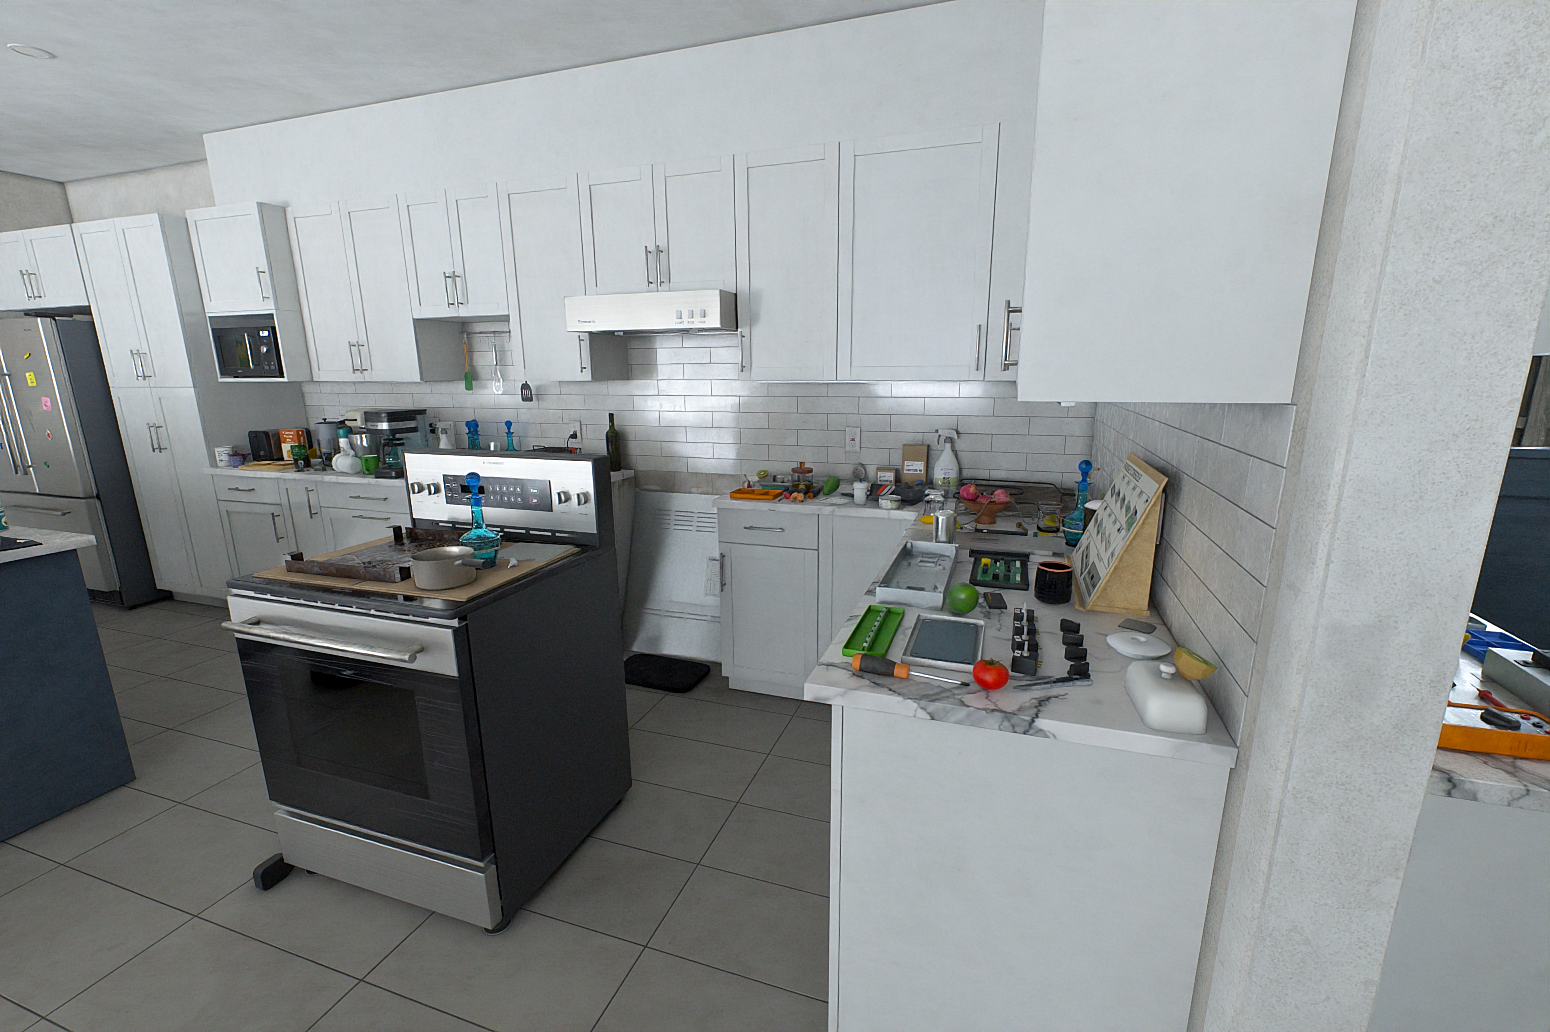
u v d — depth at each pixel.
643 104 2.811
